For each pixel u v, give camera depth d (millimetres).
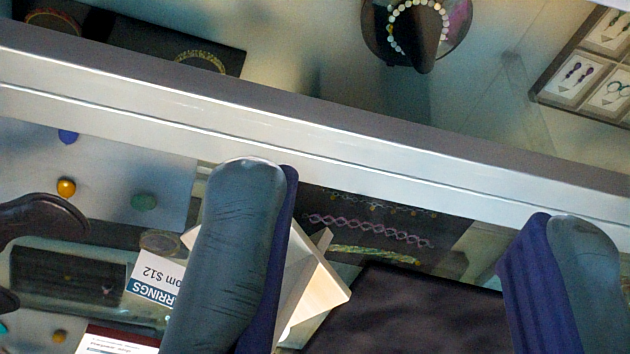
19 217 398
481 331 496
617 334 83
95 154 672
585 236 93
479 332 497
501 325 489
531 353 90
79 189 714
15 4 795
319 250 390
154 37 828
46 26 818
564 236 93
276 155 377
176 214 747
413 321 486
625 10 358
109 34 826
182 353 71
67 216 399
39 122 359
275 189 88
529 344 91
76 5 795
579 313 84
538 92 878
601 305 86
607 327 83
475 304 466
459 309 472
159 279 432
